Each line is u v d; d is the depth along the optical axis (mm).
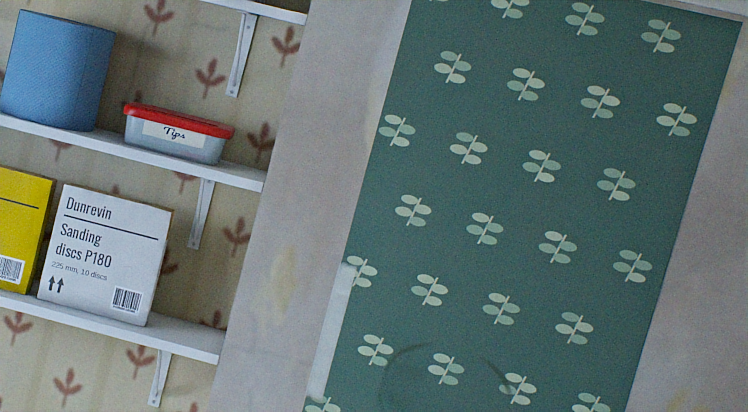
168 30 3115
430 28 2700
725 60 2641
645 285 2694
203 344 2981
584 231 2699
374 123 2730
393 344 2763
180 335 3011
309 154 2751
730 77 2643
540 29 2676
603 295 2705
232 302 3151
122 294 3001
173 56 3119
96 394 3210
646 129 2668
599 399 2724
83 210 2993
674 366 2702
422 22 2701
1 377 3234
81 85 2955
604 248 2697
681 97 2656
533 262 2716
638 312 2700
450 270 2736
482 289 2732
